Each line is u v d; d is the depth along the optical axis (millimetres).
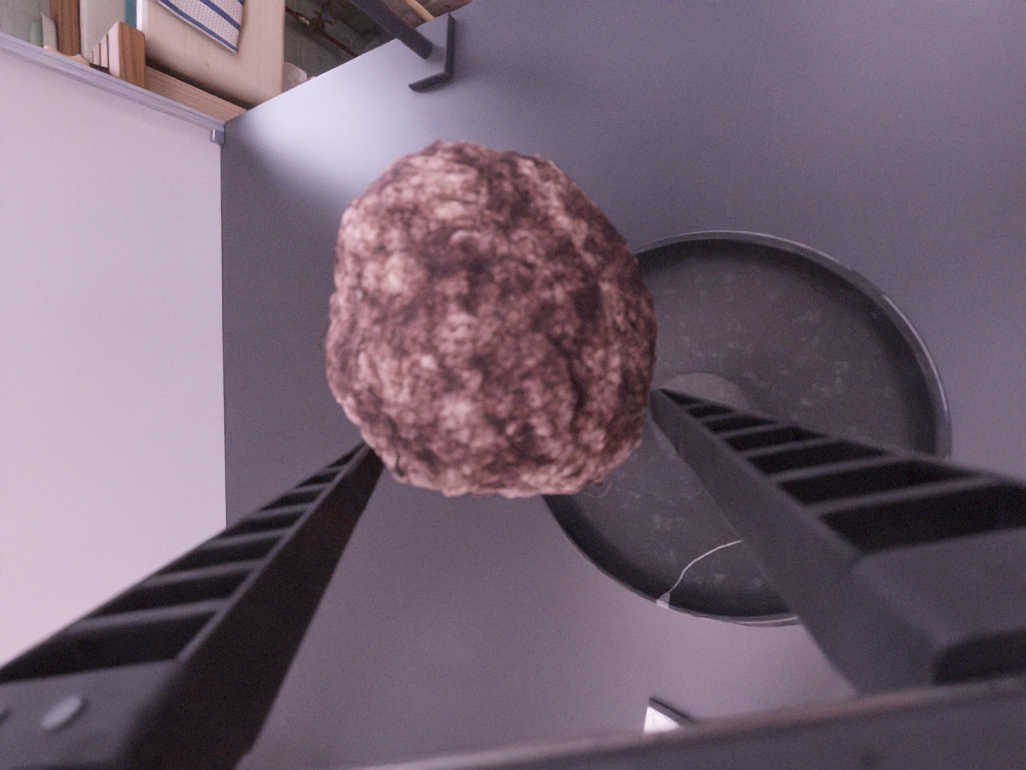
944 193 238
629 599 369
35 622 661
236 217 751
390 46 491
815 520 60
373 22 1482
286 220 653
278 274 679
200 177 750
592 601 390
